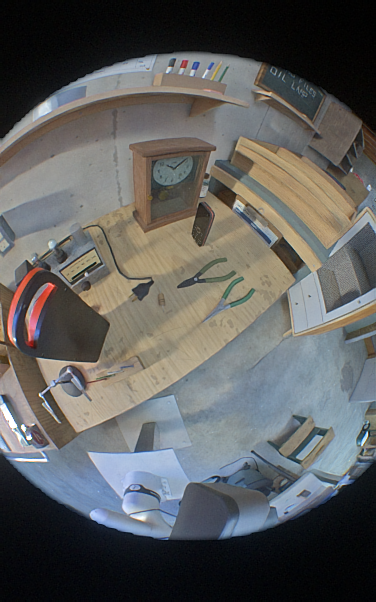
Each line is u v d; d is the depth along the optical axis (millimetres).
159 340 370
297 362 1277
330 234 382
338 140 326
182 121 292
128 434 866
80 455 656
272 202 470
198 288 430
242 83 133
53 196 282
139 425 916
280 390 1163
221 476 776
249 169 486
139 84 97
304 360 1293
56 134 122
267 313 1406
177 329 385
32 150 106
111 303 381
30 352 111
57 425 240
